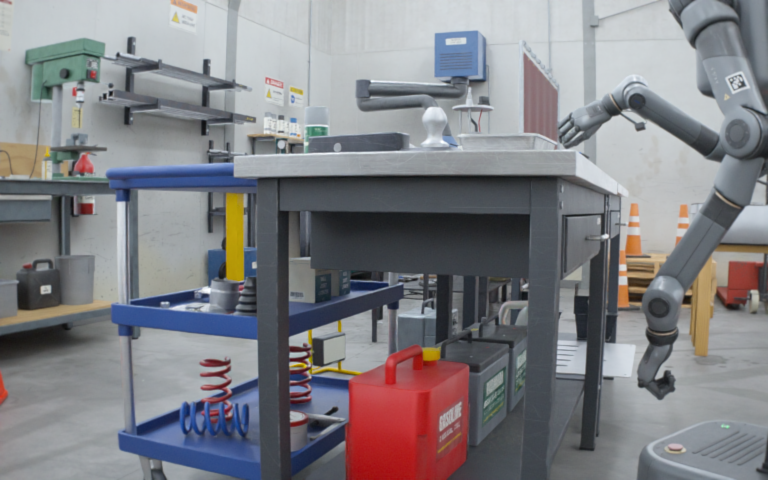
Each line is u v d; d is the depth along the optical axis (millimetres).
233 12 5704
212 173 1420
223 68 5642
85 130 4243
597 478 1909
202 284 5516
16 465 1871
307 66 6999
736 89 1135
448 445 1370
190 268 5363
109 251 4511
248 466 1519
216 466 1552
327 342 3044
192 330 1550
